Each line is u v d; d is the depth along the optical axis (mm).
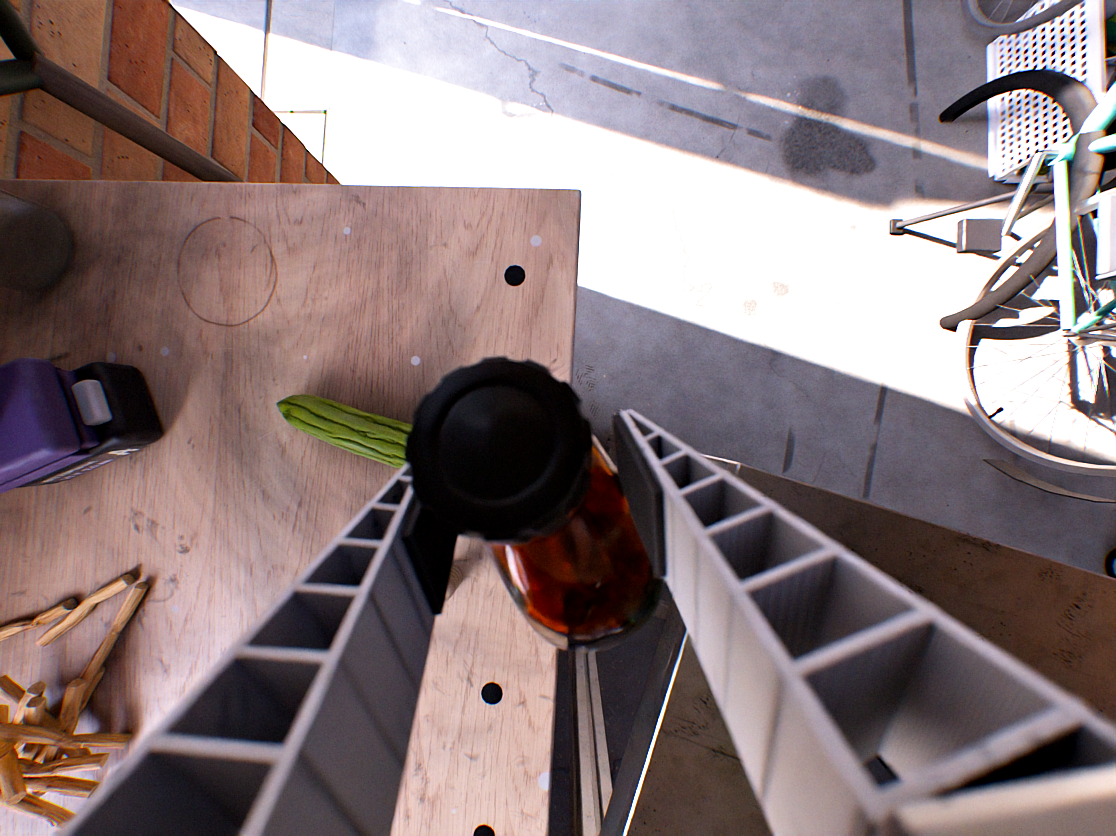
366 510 73
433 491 61
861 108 1185
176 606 348
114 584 341
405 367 342
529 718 329
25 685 354
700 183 1206
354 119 1272
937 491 1147
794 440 1173
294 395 323
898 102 1180
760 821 294
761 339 1185
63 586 354
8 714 354
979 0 1174
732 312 1192
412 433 65
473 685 332
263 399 348
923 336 1160
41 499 357
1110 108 800
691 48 1218
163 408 353
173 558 349
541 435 62
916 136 1174
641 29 1228
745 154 1201
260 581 344
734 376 1187
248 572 345
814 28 1198
